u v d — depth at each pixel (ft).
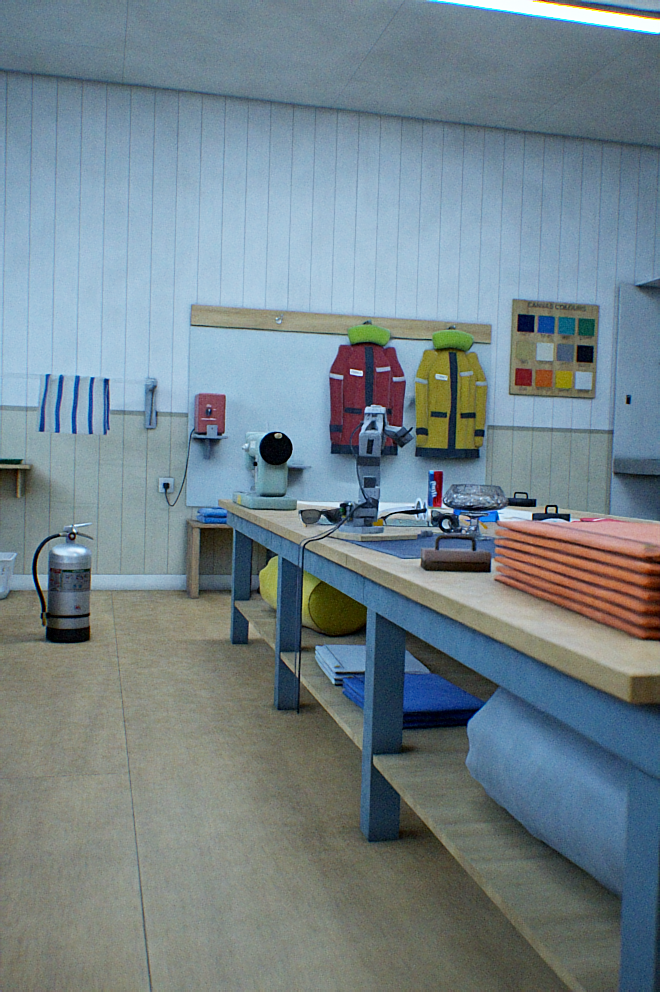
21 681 11.248
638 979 3.479
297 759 8.698
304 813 7.396
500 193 20.146
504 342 20.331
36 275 18.104
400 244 19.703
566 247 20.549
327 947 5.395
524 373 20.401
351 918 5.742
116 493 18.641
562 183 20.455
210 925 5.603
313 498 19.516
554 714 3.974
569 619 4.242
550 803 4.885
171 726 9.611
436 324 19.886
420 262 19.820
